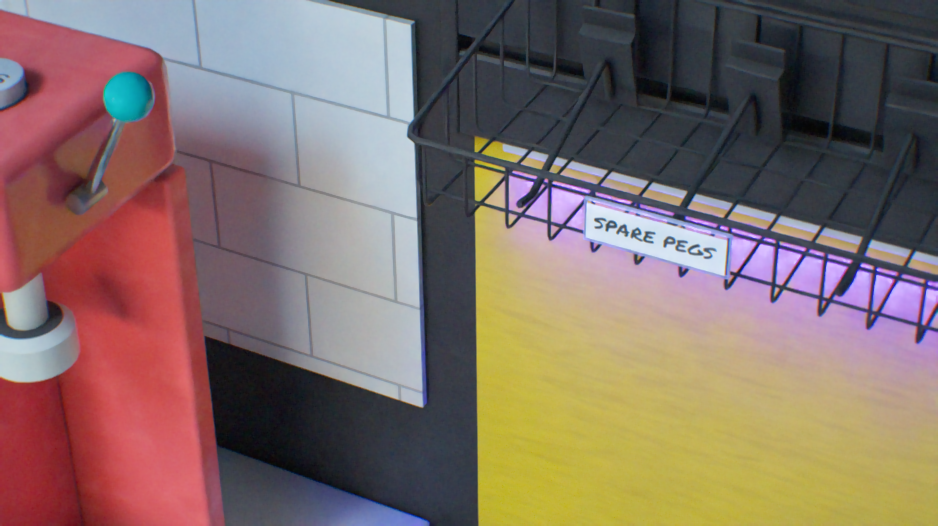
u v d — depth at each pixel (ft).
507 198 3.221
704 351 4.001
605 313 4.079
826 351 3.846
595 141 3.769
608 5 3.577
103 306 4.091
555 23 3.643
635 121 3.696
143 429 4.249
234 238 4.483
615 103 3.697
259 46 4.126
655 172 3.737
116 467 4.374
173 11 4.195
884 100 3.408
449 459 4.561
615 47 3.475
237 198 4.407
